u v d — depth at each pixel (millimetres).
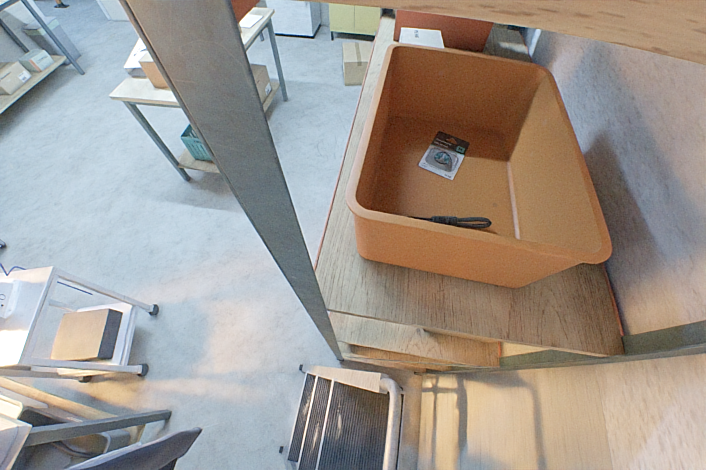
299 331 1578
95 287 1182
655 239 353
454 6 62
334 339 674
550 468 465
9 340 849
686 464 263
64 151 2312
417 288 404
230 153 119
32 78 2571
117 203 2022
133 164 2230
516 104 521
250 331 1572
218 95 92
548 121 421
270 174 127
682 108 331
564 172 362
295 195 2080
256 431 1325
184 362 1478
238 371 1463
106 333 1265
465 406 877
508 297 398
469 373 894
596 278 415
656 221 355
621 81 442
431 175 511
